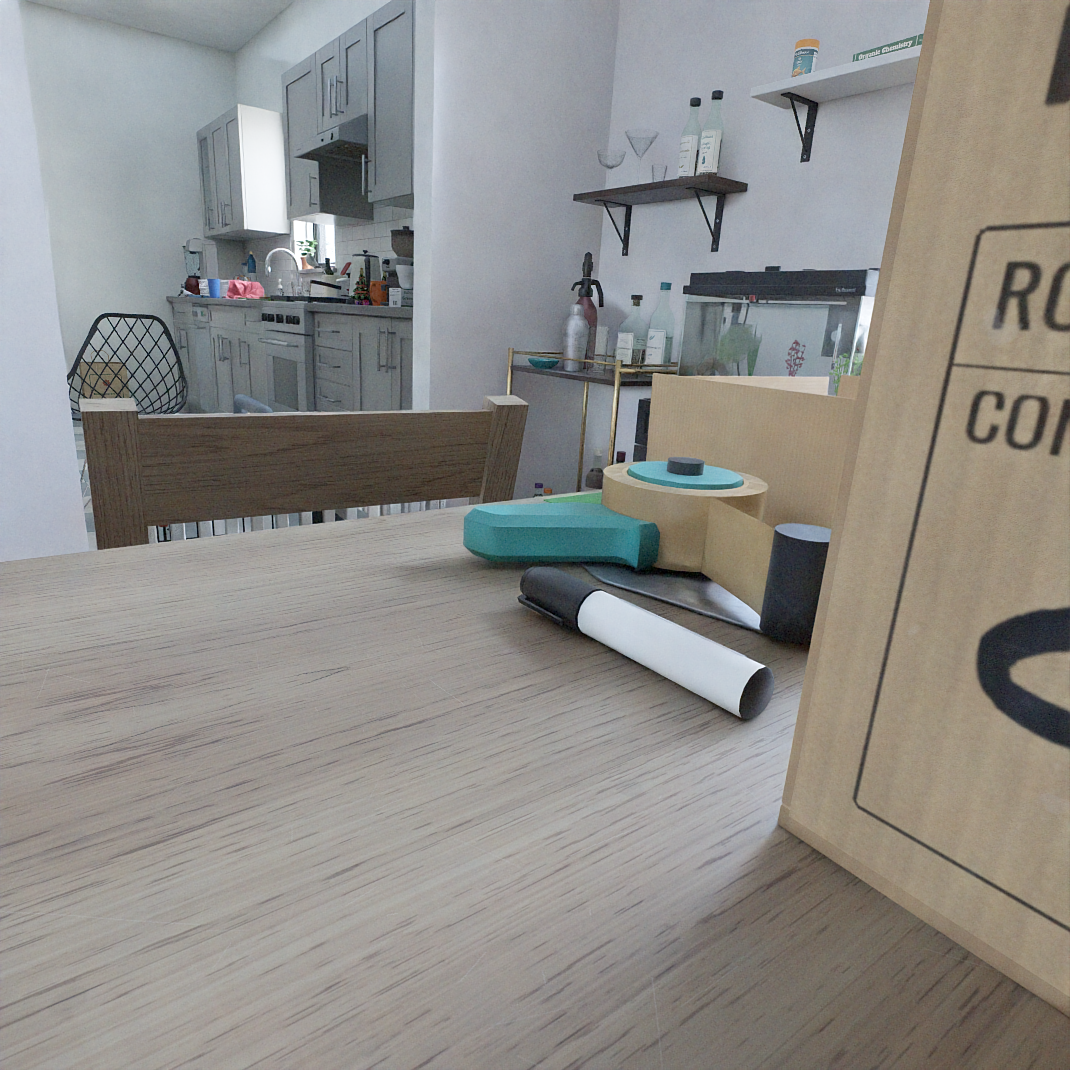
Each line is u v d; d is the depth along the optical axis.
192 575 0.405
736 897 0.197
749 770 0.254
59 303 5.384
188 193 5.684
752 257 2.172
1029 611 0.162
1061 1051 0.159
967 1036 0.161
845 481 0.193
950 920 0.186
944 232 0.166
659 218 2.439
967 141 0.159
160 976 0.164
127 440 0.542
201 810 0.219
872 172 1.858
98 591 0.375
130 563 0.417
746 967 0.175
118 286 5.574
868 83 1.779
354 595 0.390
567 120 2.457
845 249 1.941
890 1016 0.165
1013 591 0.164
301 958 0.171
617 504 0.453
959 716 0.177
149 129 5.425
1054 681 0.160
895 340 0.178
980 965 0.180
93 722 0.260
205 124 5.628
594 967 0.173
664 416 0.795
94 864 0.196
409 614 0.369
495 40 2.233
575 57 2.411
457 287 2.381
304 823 0.216
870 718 0.196
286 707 0.277
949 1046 0.159
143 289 5.677
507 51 2.266
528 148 2.399
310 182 3.872
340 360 3.271
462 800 0.230
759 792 0.243
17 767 0.233
